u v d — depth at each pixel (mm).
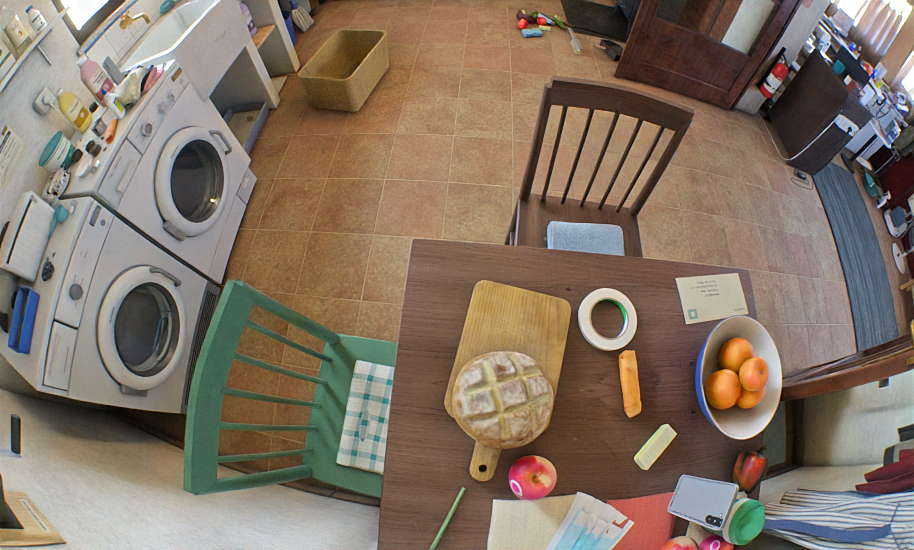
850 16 1442
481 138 1737
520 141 1730
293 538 646
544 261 665
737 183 1668
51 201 621
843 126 1185
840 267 1455
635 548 454
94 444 657
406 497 510
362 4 2380
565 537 466
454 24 2190
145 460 775
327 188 1633
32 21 320
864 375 371
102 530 296
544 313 609
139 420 1185
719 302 626
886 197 1535
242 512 706
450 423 558
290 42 1837
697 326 610
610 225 966
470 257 669
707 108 1916
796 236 1538
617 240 941
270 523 696
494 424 464
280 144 1760
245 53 1460
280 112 1865
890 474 286
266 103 1834
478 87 1894
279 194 1630
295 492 1025
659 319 618
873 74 1172
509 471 496
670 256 1486
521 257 669
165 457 899
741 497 465
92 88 722
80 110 727
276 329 1376
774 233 1542
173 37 1191
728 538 355
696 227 1547
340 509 953
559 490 510
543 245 1005
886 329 1244
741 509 364
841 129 1246
